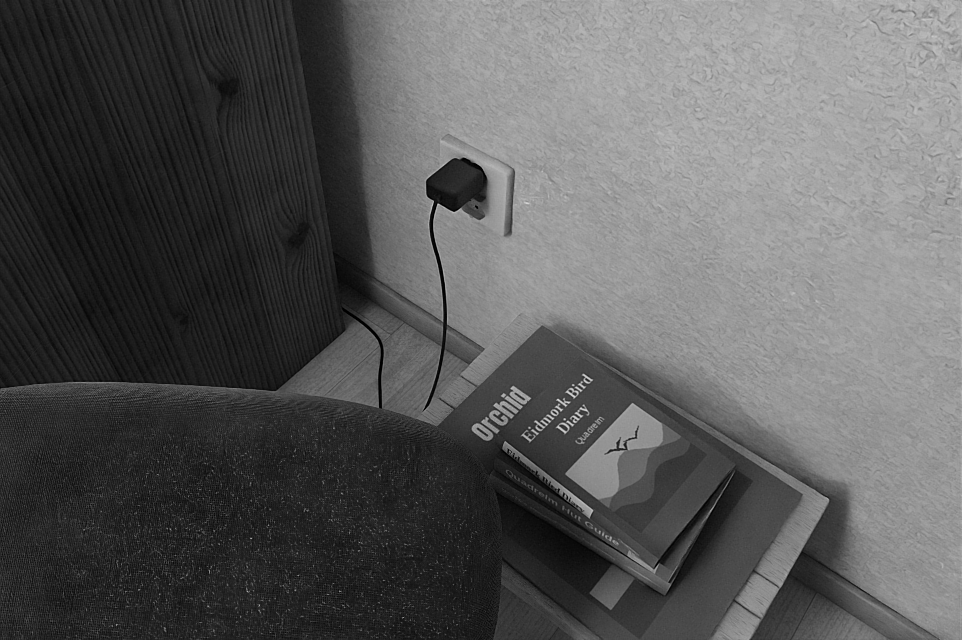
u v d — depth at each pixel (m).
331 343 1.091
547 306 0.903
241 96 0.751
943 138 0.524
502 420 0.759
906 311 0.620
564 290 0.866
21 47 0.569
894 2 0.493
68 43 0.594
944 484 0.701
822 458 0.776
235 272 0.865
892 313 0.629
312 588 0.507
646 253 0.756
